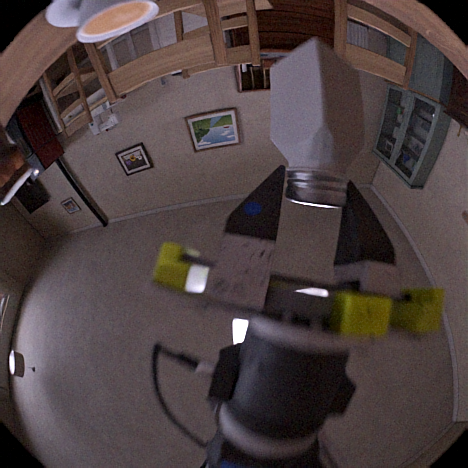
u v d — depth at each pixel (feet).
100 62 0.702
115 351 4.533
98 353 4.425
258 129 5.988
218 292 0.219
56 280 6.907
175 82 4.244
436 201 3.707
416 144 3.956
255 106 5.235
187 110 5.170
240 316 0.218
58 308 5.693
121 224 8.875
